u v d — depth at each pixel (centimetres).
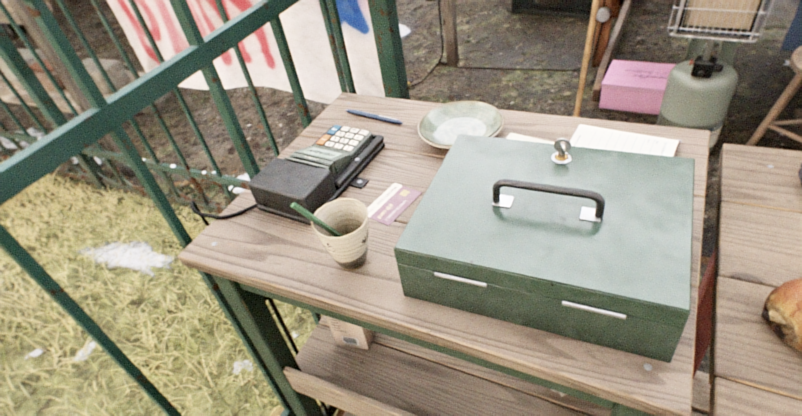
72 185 265.9
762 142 214.8
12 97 298.9
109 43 419.1
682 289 48.3
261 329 88.3
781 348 58.6
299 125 279.6
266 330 89.6
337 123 97.8
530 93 270.7
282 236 75.7
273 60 164.2
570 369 53.6
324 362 104.9
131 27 182.9
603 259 52.2
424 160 84.9
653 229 54.3
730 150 84.8
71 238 229.5
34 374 178.5
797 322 56.5
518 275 52.5
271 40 160.3
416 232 59.1
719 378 57.0
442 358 101.7
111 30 173.2
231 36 85.2
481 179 64.6
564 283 50.7
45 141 63.0
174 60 76.8
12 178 60.0
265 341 90.2
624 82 236.9
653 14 318.1
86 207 248.1
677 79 192.4
